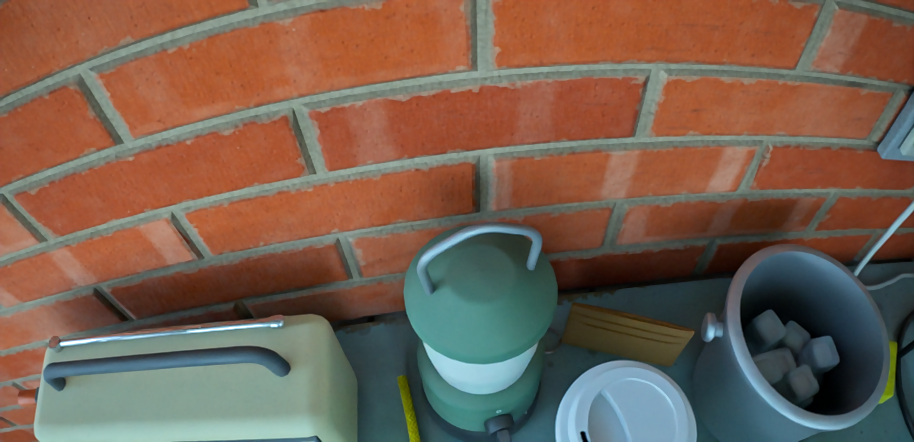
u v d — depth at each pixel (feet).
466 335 1.175
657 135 1.241
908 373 1.713
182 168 1.158
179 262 1.473
